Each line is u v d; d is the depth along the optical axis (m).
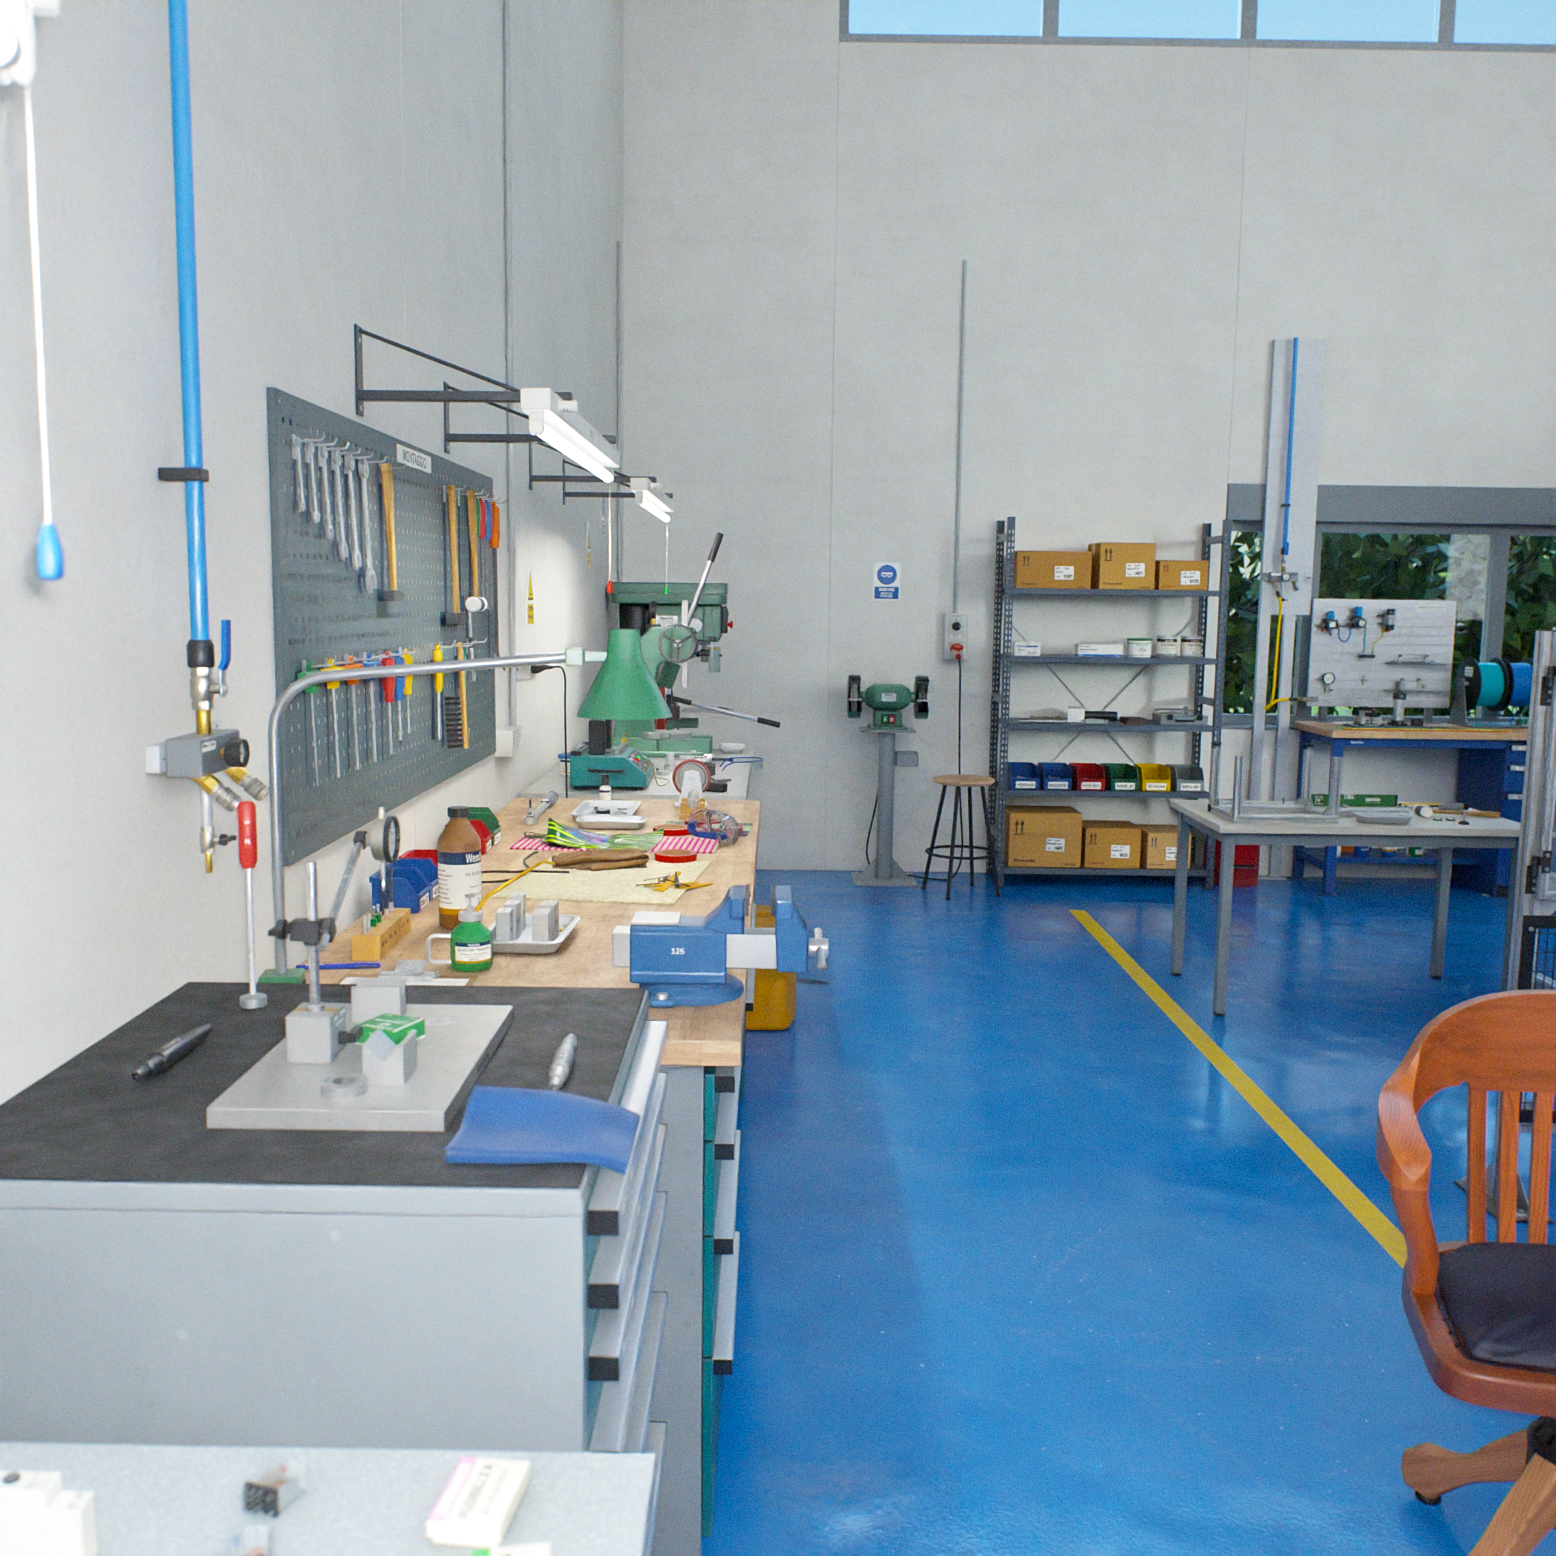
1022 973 6.132
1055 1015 5.516
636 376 8.037
